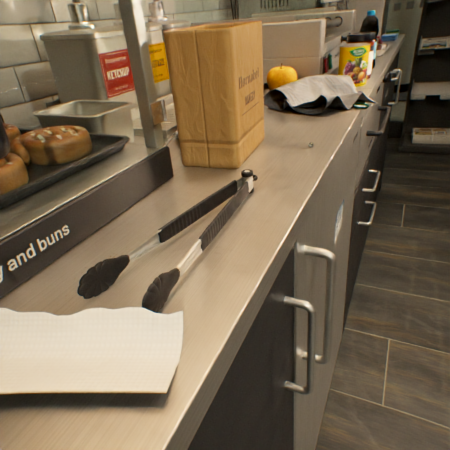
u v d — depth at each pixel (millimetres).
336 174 769
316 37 1026
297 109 865
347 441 1182
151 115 513
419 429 1204
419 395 1300
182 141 602
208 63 532
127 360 276
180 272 342
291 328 570
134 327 291
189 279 355
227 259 379
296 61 1073
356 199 1215
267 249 389
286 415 619
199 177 576
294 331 608
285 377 575
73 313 327
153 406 244
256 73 630
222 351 281
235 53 532
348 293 1415
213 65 531
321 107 846
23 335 298
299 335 635
